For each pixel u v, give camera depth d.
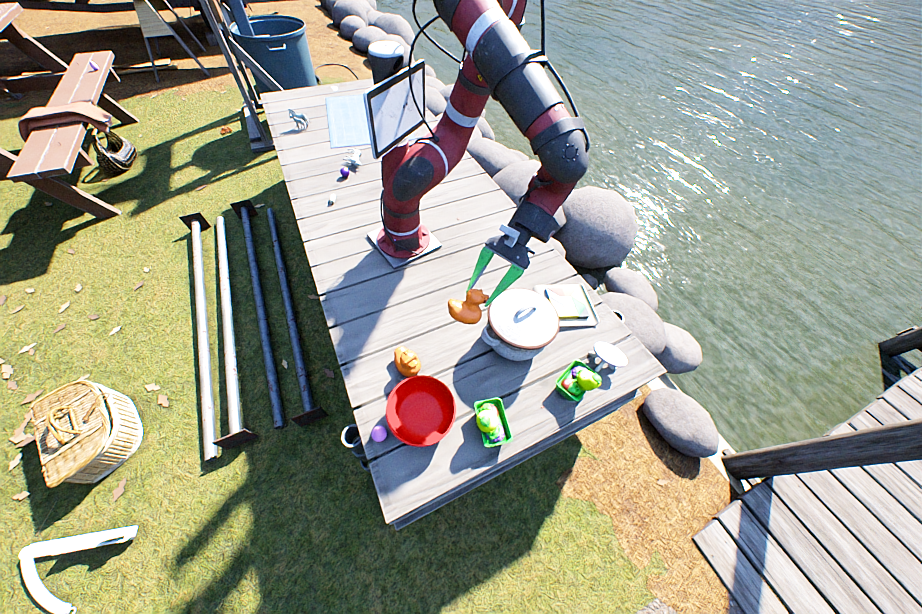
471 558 1.098
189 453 1.259
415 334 0.994
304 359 1.507
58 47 3.642
